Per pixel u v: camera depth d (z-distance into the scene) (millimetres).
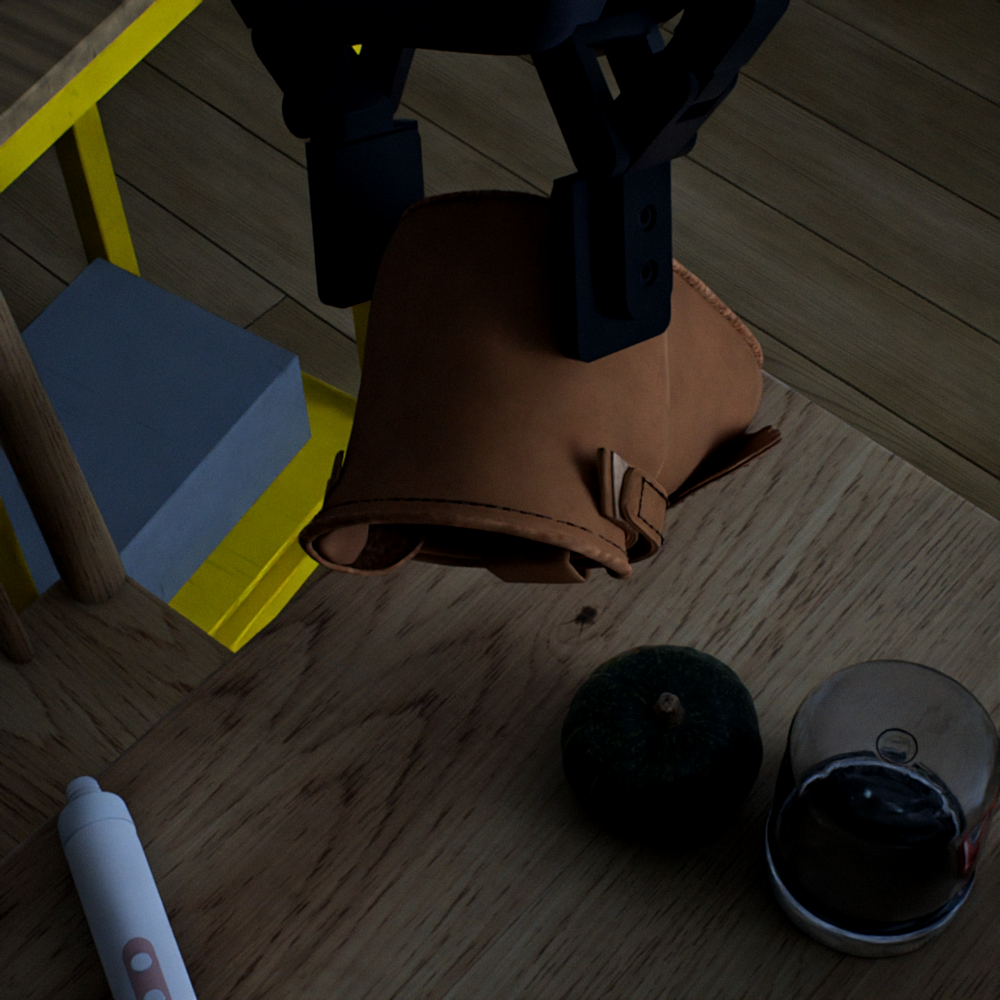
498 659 805
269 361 1531
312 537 458
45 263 1934
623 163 422
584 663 802
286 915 745
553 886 748
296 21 450
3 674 1142
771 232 1926
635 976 727
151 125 2036
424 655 807
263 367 1528
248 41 2101
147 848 762
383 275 467
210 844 763
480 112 2031
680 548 832
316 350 1861
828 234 1922
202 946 739
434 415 447
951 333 1848
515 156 1994
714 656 802
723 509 842
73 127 1549
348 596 824
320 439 1614
